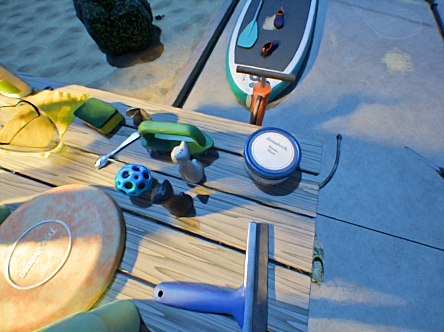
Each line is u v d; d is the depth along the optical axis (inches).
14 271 10.80
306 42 63.76
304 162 14.79
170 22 83.06
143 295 11.10
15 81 18.02
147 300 10.98
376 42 71.46
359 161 48.57
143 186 12.83
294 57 59.92
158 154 15.38
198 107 59.10
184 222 12.96
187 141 14.41
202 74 66.27
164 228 12.82
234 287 11.13
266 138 13.53
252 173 13.40
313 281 36.05
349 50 69.76
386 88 60.20
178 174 14.67
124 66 69.85
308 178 14.16
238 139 16.01
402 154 49.09
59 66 71.14
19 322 9.73
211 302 10.11
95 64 70.98
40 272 10.73
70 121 17.50
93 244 11.37
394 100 57.76
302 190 13.74
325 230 41.12
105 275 11.00
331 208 43.27
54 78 67.99
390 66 64.96
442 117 54.18
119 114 16.83
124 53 72.20
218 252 12.03
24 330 9.65
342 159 49.00
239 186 14.05
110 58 72.40
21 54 75.57
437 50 68.09
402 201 43.48
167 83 64.77
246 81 55.51
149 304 10.88
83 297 10.38
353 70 64.64
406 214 42.11
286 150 13.01
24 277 10.64
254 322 10.11
